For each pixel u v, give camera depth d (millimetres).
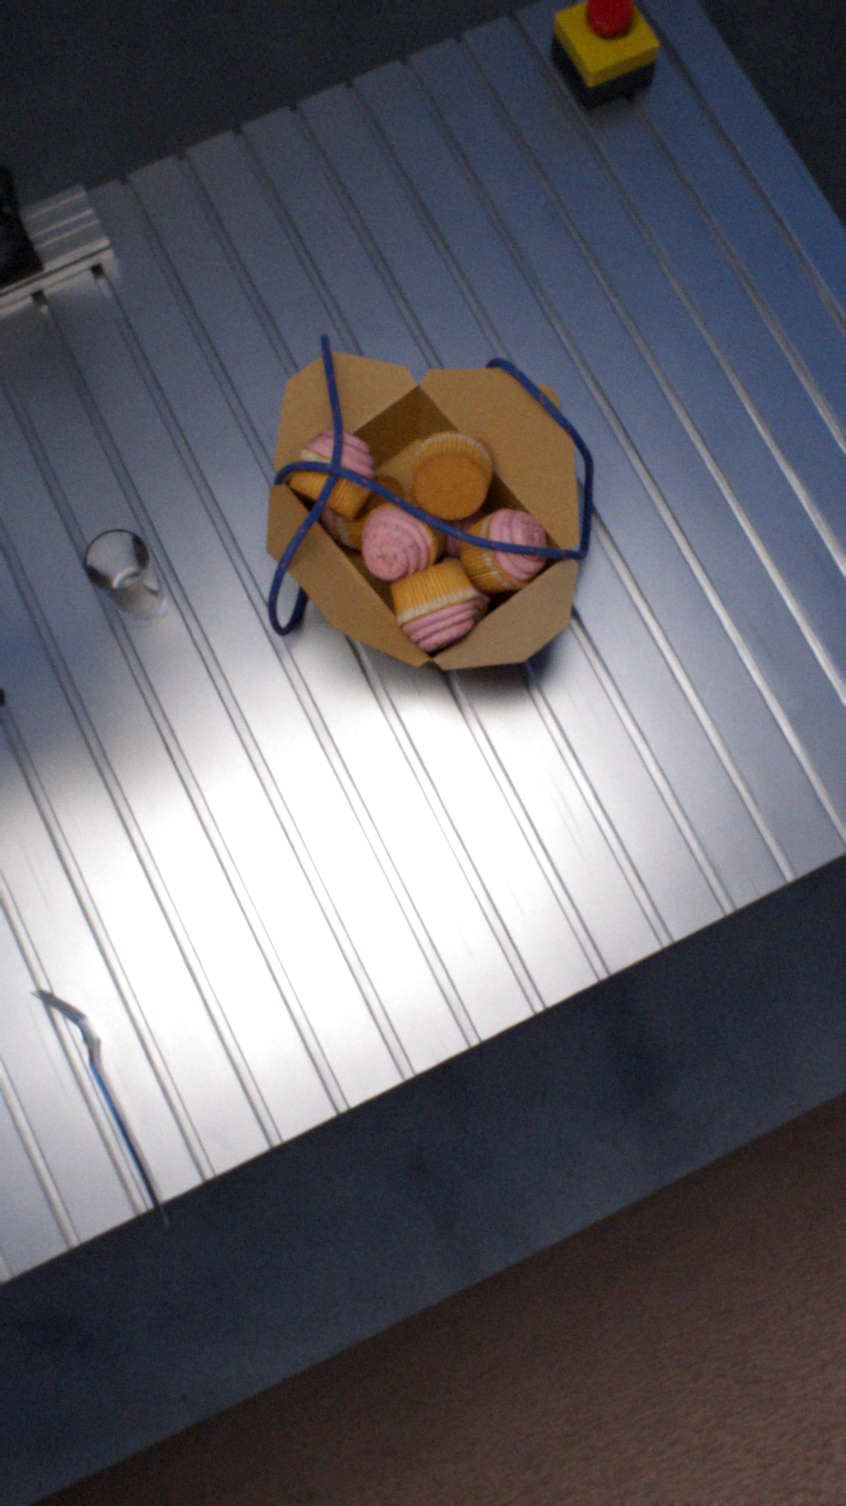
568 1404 1043
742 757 1118
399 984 1077
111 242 1216
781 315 1204
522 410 1062
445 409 1103
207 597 1144
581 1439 943
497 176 1232
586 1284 1448
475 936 1085
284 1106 1056
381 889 1093
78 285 1207
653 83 1255
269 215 1223
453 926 1087
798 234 1222
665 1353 1052
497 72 1257
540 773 1114
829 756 1118
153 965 1079
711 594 1160
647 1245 1493
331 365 1066
